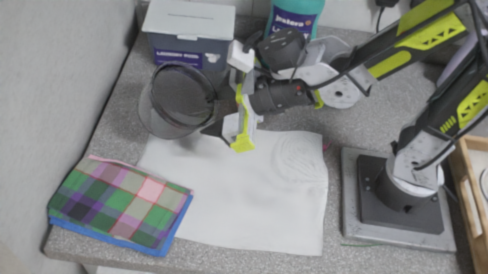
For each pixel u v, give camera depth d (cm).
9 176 53.3
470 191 73.4
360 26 95.5
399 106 89.9
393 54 48.2
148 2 95.2
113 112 80.6
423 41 45.4
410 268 65.9
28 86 55.2
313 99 59.9
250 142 59.1
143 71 88.9
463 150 73.7
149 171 72.6
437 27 43.6
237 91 63.0
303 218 69.6
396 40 45.4
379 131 84.5
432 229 67.2
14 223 56.0
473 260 65.1
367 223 68.0
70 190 67.1
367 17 93.4
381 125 85.7
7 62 49.4
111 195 67.3
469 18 41.7
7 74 49.8
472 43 83.0
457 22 42.4
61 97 65.7
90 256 62.0
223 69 90.7
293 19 81.0
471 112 50.2
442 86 55.5
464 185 73.0
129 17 94.5
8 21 48.2
